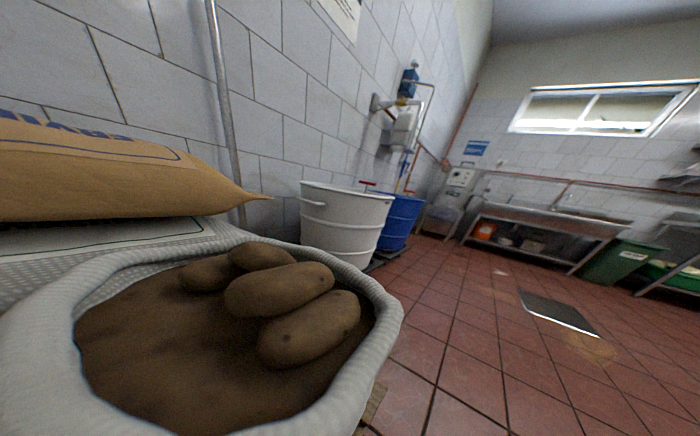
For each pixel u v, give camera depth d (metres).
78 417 0.081
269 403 0.124
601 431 0.501
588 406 0.563
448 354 0.657
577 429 0.495
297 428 0.088
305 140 0.795
